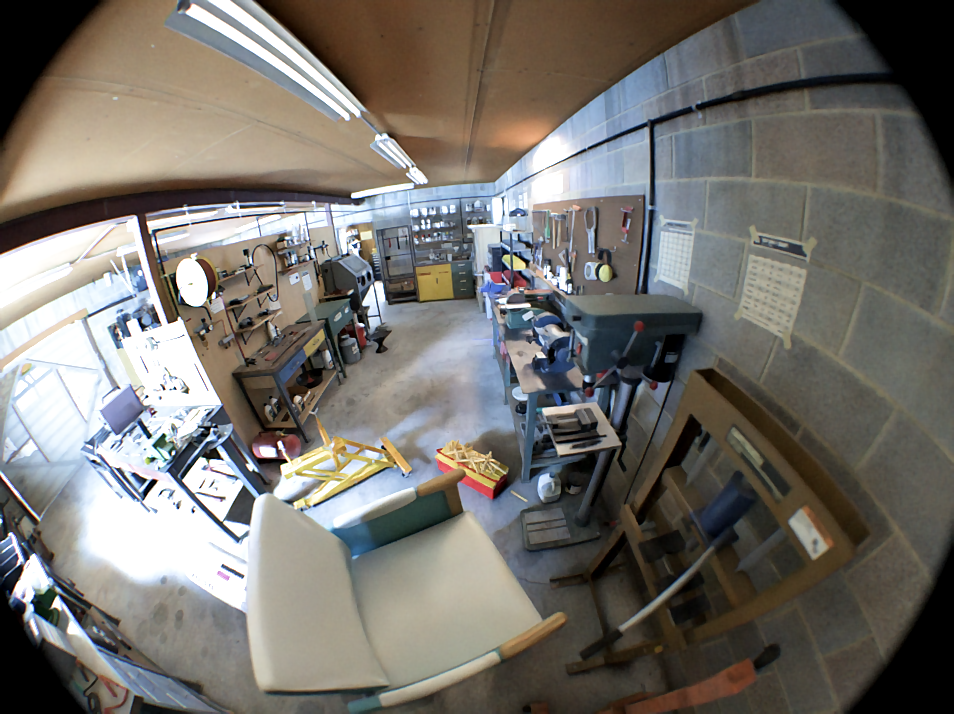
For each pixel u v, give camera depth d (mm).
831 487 212
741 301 630
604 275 1386
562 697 714
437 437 2525
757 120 343
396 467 2155
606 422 1159
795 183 322
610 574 1278
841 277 268
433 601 741
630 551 1318
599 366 935
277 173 1964
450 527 1008
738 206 548
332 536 773
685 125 627
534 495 1896
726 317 707
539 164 2417
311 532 680
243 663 721
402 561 882
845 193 189
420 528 1021
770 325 525
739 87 333
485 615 688
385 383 3403
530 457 1870
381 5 387
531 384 1602
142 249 1041
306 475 1705
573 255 1846
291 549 560
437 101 1239
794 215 361
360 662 435
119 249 1539
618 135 1027
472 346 4119
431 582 804
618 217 1264
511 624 655
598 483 1355
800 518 229
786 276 440
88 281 1811
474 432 2550
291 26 361
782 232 417
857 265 215
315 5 309
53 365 1292
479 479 1888
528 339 1795
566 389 1535
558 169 1977
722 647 448
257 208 2916
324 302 4045
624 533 1035
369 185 4024
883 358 175
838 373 305
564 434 1119
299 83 665
